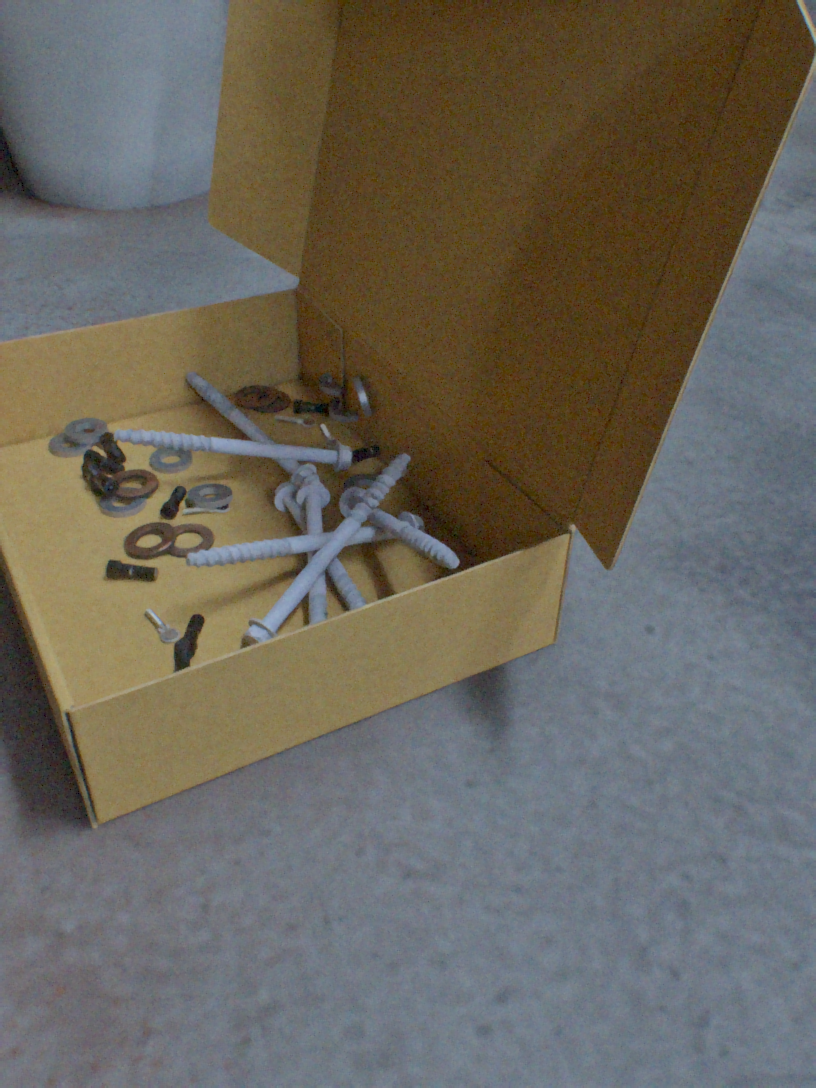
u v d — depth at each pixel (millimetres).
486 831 415
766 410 700
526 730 460
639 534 582
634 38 401
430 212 534
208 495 602
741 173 333
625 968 369
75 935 376
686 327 356
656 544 574
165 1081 335
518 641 489
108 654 492
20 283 849
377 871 399
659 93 392
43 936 376
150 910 384
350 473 625
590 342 438
